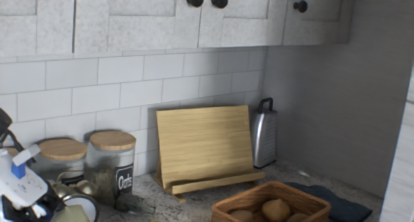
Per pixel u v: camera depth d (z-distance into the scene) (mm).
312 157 1654
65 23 819
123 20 901
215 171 1438
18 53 773
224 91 1636
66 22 819
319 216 1152
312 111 1633
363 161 1509
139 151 1442
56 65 1178
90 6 844
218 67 1585
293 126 1700
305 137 1667
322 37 1386
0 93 1093
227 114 1475
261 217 1267
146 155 1466
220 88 1618
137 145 1431
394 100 1409
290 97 1695
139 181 1427
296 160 1707
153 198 1327
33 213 752
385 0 1390
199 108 1425
